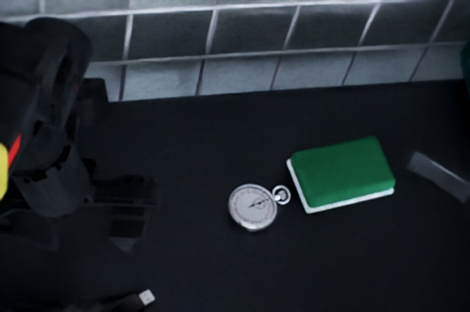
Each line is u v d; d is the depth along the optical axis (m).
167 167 1.091
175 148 1.105
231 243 1.059
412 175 1.138
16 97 0.646
